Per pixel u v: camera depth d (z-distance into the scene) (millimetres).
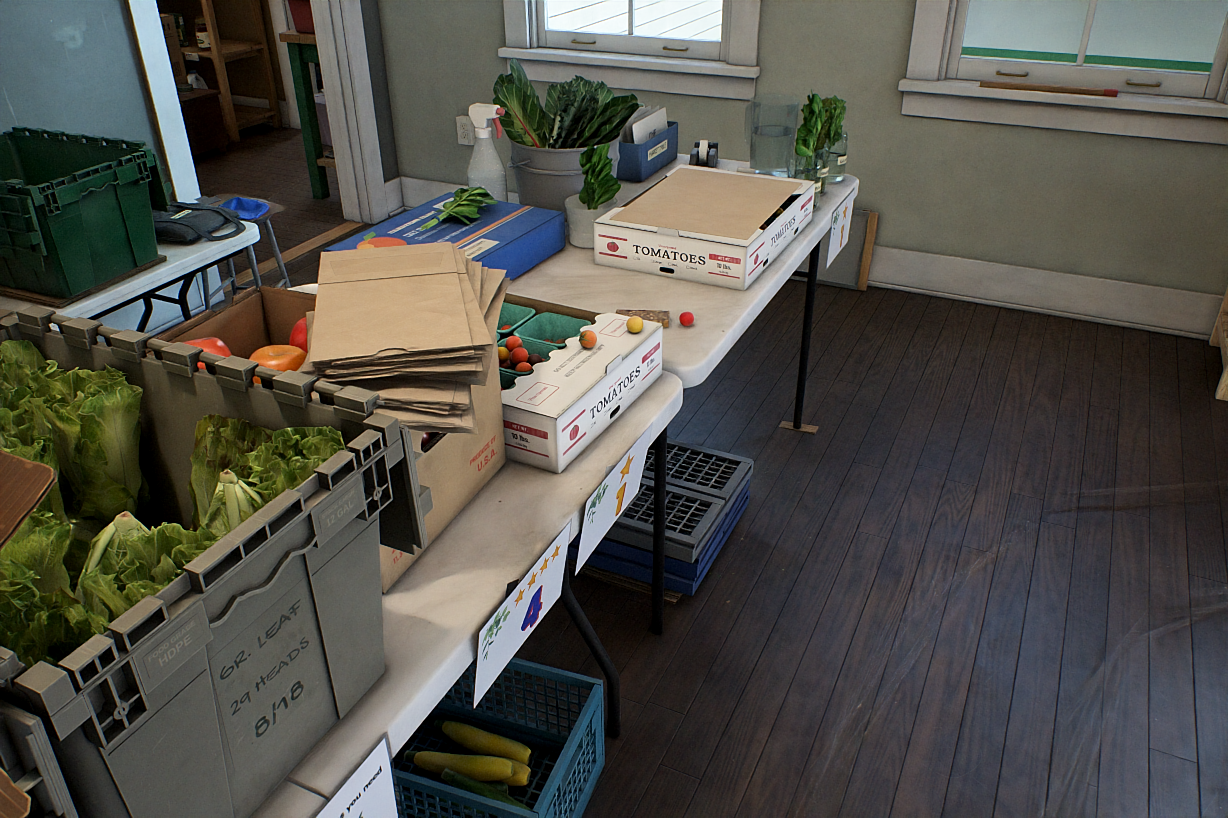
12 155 2781
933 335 3388
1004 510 2499
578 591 2247
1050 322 3469
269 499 878
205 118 5381
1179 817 1710
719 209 2046
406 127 4425
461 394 1087
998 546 2372
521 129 2266
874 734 1877
